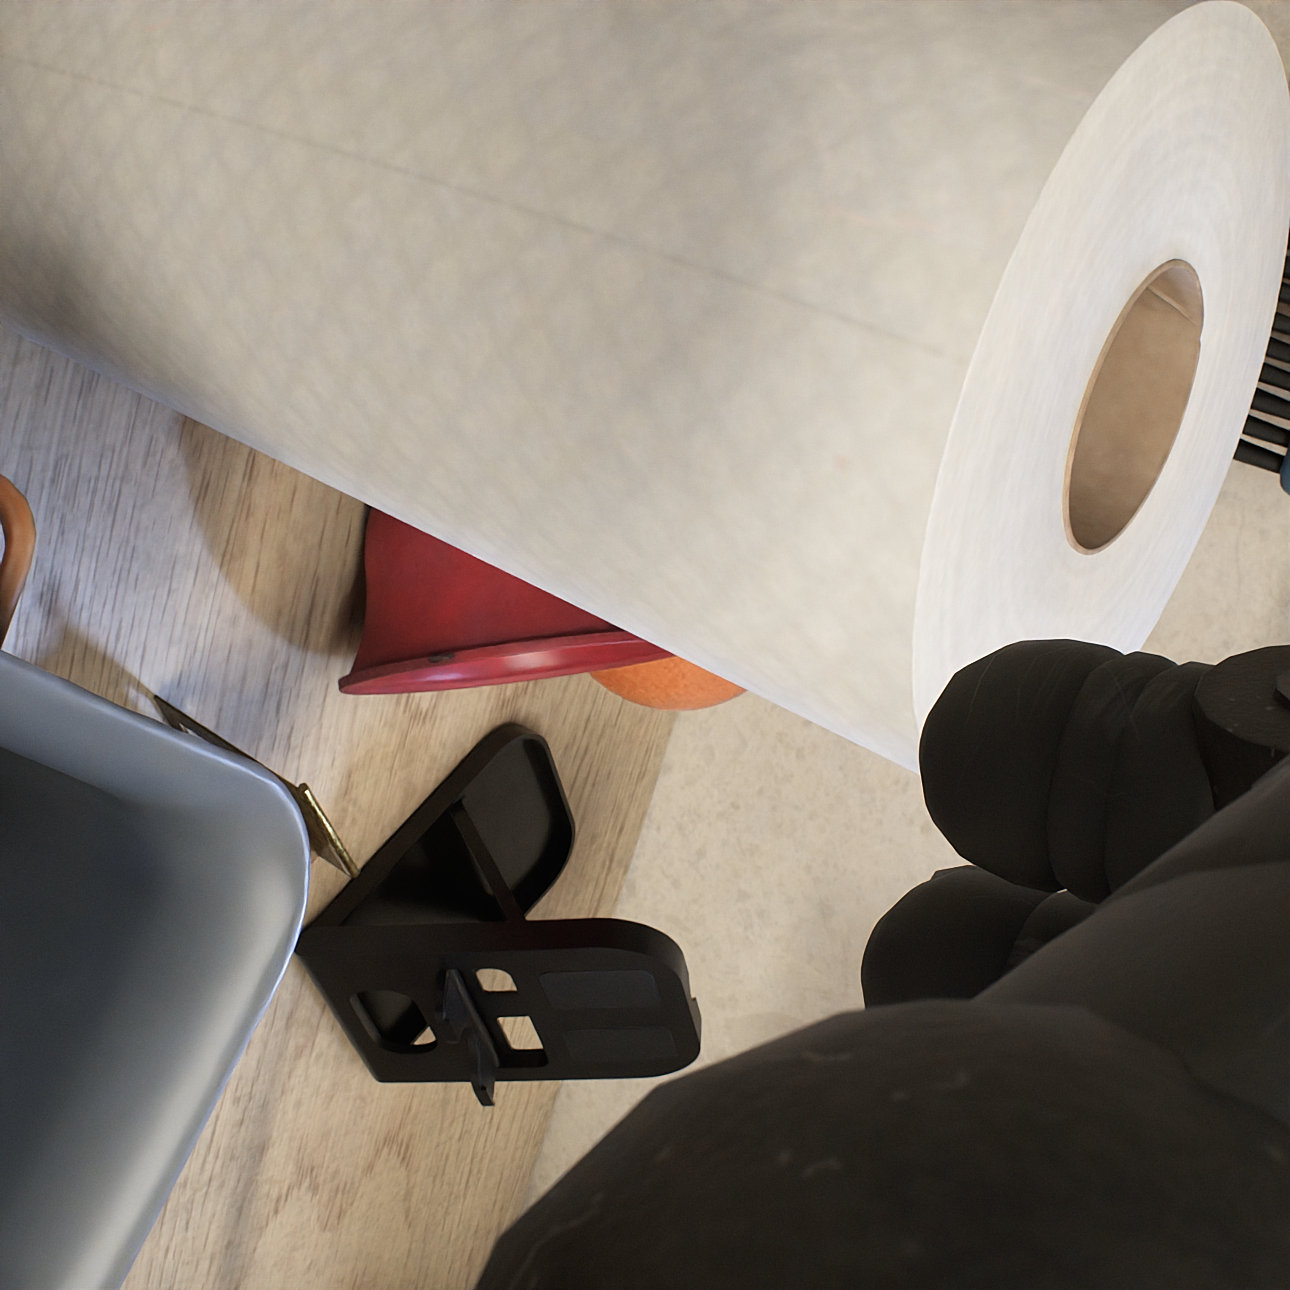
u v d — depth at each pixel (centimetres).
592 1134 71.6
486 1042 56.4
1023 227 20.2
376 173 25.3
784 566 22.9
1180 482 28.6
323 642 49.5
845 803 63.8
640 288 22.9
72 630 41.8
